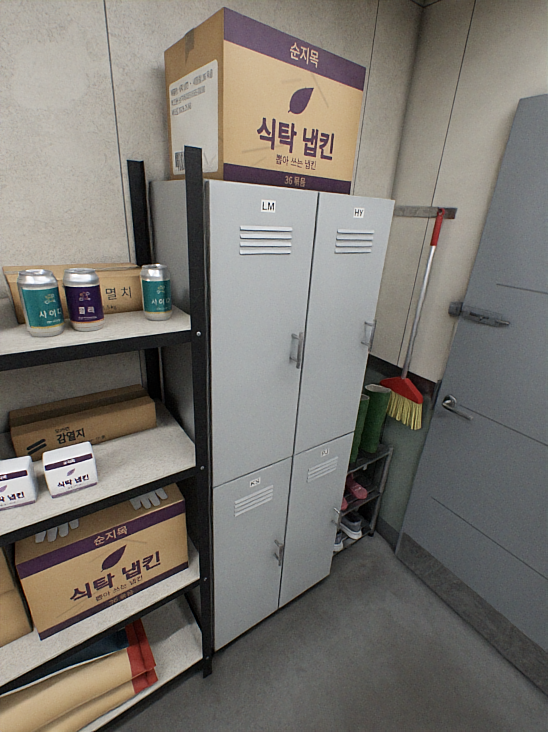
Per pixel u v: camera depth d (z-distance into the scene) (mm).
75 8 829
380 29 1292
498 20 1178
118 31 886
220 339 905
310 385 1165
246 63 745
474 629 1631
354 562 1908
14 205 892
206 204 777
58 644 966
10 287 732
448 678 1450
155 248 1099
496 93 1220
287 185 906
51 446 960
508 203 1210
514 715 1353
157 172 1047
